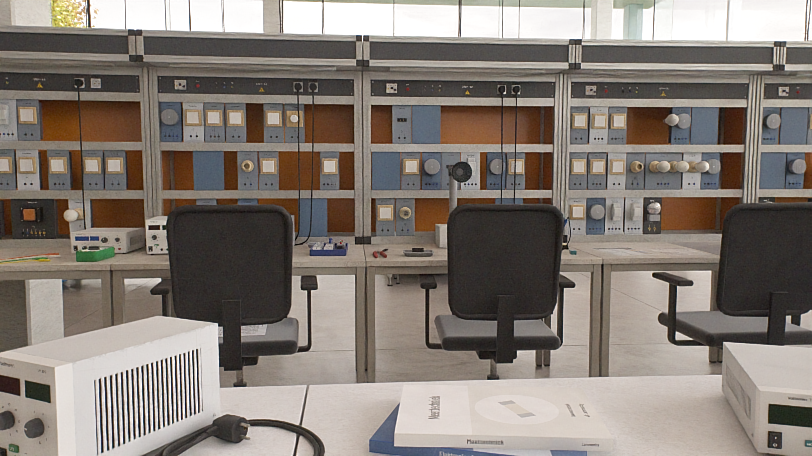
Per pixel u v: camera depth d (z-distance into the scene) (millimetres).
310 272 2896
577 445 928
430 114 3518
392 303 5748
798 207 2691
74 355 875
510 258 2638
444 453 936
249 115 3676
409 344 4424
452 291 2650
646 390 1235
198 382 1055
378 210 3528
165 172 3553
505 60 3345
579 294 6177
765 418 950
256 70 3402
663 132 3898
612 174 3636
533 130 3827
